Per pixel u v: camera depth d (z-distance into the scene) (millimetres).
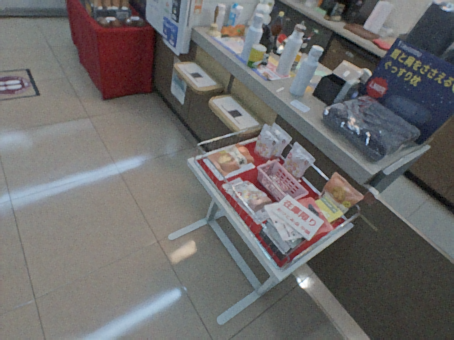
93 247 1398
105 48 1953
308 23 2681
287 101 1255
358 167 1042
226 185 1087
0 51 2427
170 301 1299
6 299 1167
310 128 1168
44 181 1605
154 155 1942
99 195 1619
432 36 1103
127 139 1996
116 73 2141
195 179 1867
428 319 1025
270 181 1063
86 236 1430
